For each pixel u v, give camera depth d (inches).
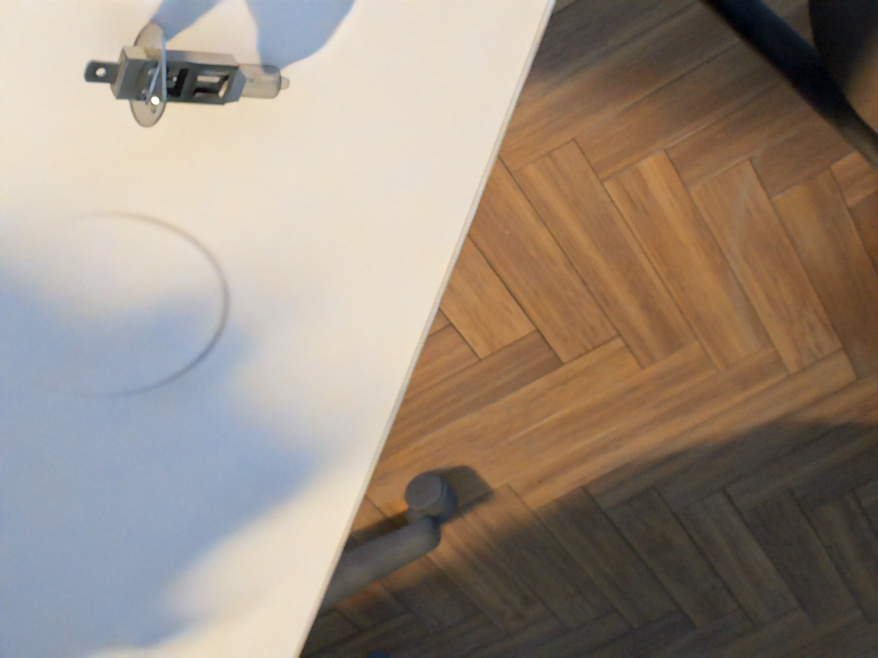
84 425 15.44
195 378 15.24
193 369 15.16
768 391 60.76
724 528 66.20
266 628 18.06
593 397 59.26
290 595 17.71
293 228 14.22
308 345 15.18
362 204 14.16
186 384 15.28
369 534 62.50
